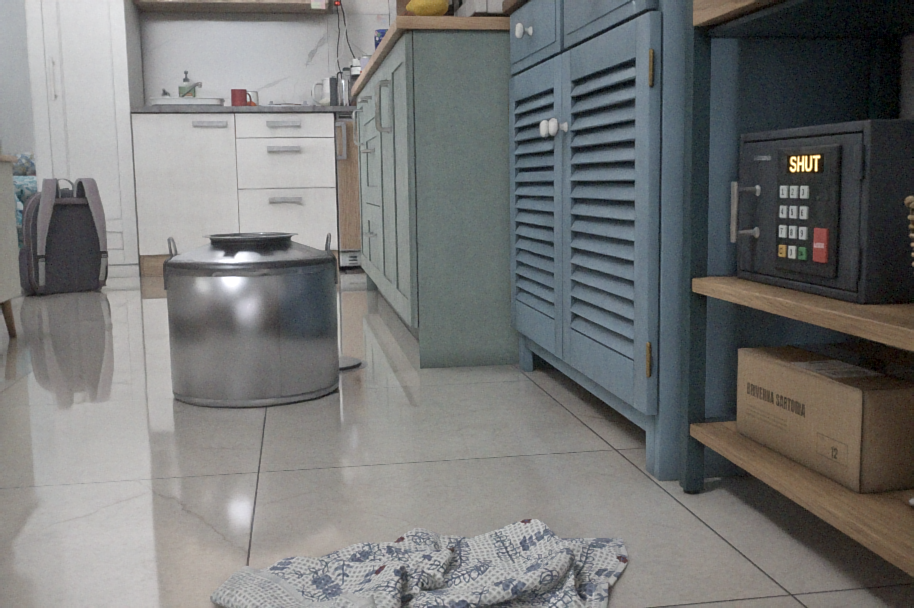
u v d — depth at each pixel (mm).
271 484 1506
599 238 1707
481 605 1037
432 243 2383
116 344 2858
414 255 2380
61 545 1264
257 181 4972
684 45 1412
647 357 1461
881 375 1144
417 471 1561
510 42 2283
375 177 3348
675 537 1258
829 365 1199
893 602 1057
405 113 2352
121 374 2403
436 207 2373
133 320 3361
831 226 1106
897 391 1078
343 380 2287
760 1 1152
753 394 1302
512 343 2447
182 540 1275
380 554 1147
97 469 1600
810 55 1445
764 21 1226
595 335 1719
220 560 1205
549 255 2000
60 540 1282
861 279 1061
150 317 3431
